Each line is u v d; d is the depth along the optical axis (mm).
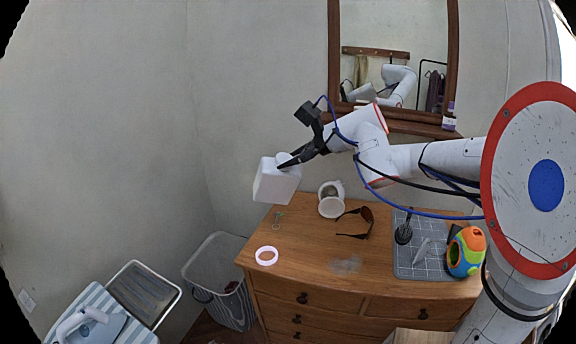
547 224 58
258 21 761
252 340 1067
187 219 1081
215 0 762
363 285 542
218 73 913
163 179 902
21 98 232
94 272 525
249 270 631
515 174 87
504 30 442
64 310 332
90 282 496
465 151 280
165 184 916
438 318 515
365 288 532
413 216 792
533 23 338
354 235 696
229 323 1063
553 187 56
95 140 551
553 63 345
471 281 467
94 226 554
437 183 801
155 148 838
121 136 661
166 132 888
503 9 400
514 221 86
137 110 715
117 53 560
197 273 1097
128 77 639
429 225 732
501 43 474
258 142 997
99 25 443
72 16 321
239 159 1072
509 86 527
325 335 747
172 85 870
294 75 818
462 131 682
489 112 607
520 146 82
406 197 875
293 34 748
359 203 900
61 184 426
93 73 489
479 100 608
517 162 86
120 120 645
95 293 436
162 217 906
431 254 588
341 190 834
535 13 302
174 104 907
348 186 945
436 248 623
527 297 61
